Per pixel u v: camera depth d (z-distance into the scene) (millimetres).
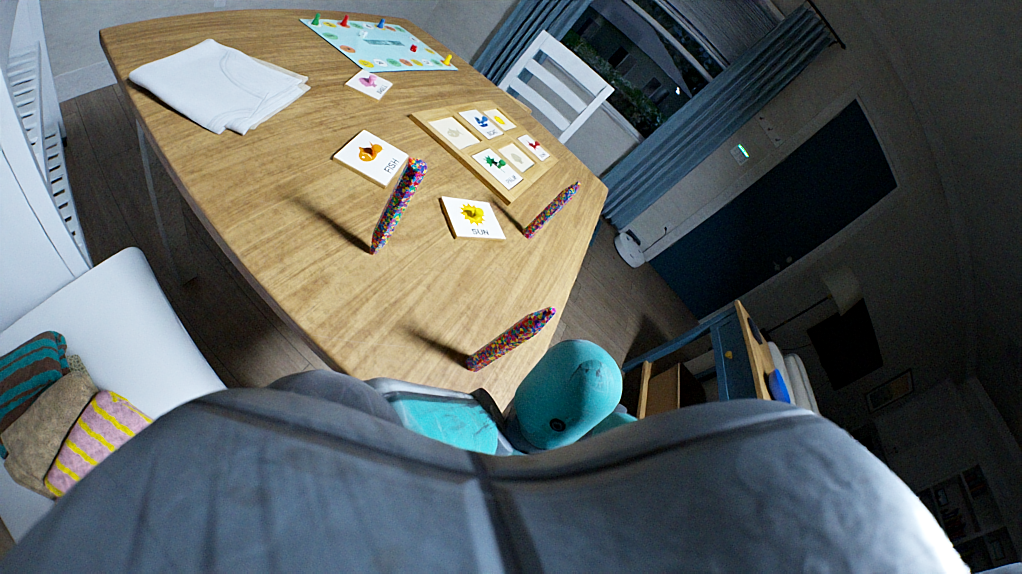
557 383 63
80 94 568
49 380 157
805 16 1250
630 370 1758
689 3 1698
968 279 1245
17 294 190
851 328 2207
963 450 1096
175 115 244
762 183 2141
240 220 253
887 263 1807
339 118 412
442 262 385
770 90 1700
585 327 1792
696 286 2884
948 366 1665
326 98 418
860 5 984
